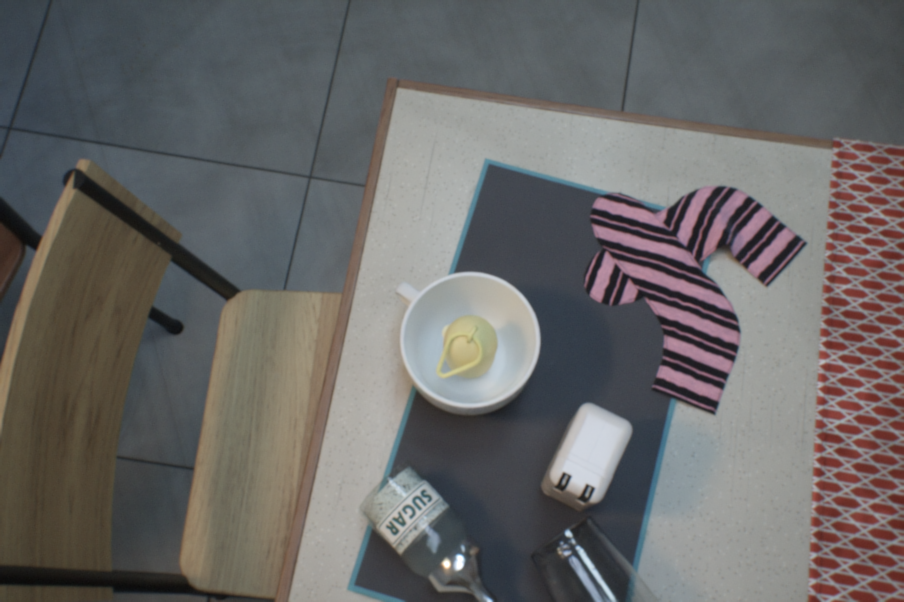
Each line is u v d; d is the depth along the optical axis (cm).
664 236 90.5
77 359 91.6
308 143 176.8
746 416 86.5
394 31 183.8
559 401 86.5
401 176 93.4
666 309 88.8
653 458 85.0
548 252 90.7
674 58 182.1
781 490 84.6
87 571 90.9
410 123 95.0
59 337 88.7
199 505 113.4
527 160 93.9
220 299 167.9
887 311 89.3
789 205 92.5
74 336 90.9
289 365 118.3
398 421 86.3
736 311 89.4
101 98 179.3
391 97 95.9
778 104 179.3
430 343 86.8
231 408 116.8
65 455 89.9
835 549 83.1
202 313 167.2
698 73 181.2
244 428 116.0
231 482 114.2
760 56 182.2
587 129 94.9
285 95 179.7
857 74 181.0
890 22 184.2
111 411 97.9
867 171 93.4
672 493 84.5
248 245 170.9
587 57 182.2
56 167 175.2
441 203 92.5
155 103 179.1
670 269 89.5
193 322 166.7
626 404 86.4
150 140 176.9
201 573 111.2
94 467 94.6
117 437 99.1
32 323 84.7
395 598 81.5
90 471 93.9
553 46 182.9
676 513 84.0
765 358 88.1
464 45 183.0
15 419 82.9
